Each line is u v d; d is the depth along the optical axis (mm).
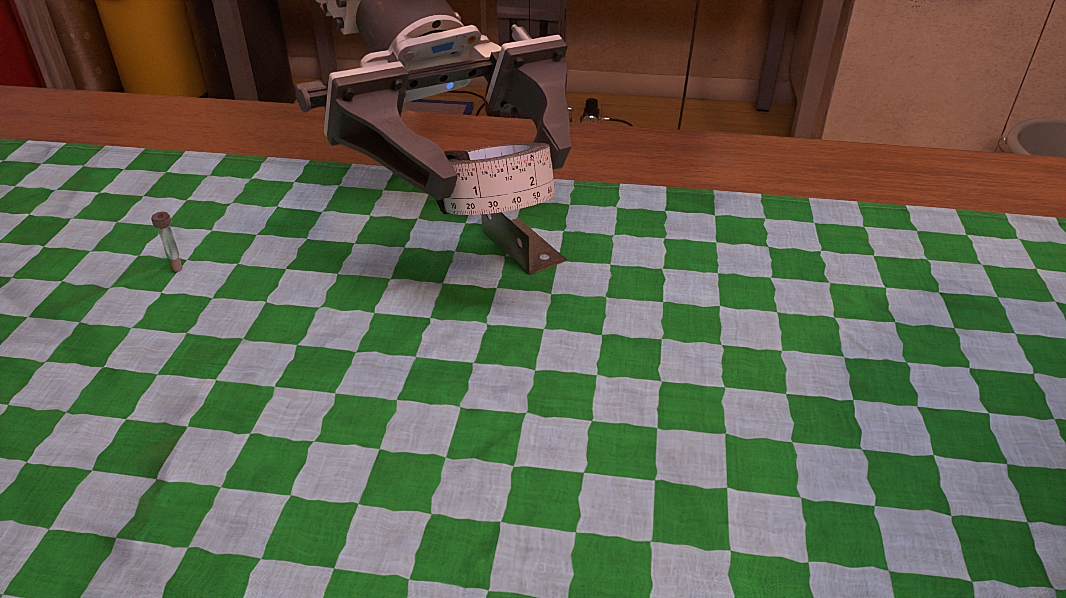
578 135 685
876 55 1779
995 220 584
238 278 530
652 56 2388
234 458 413
